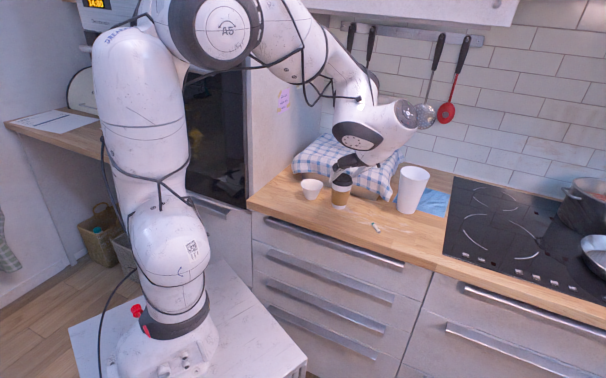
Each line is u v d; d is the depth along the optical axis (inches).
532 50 41.79
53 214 69.57
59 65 64.14
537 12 39.88
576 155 44.67
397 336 42.64
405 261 35.69
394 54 48.65
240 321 31.17
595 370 33.02
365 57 50.56
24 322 63.78
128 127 16.61
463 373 40.66
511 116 45.86
